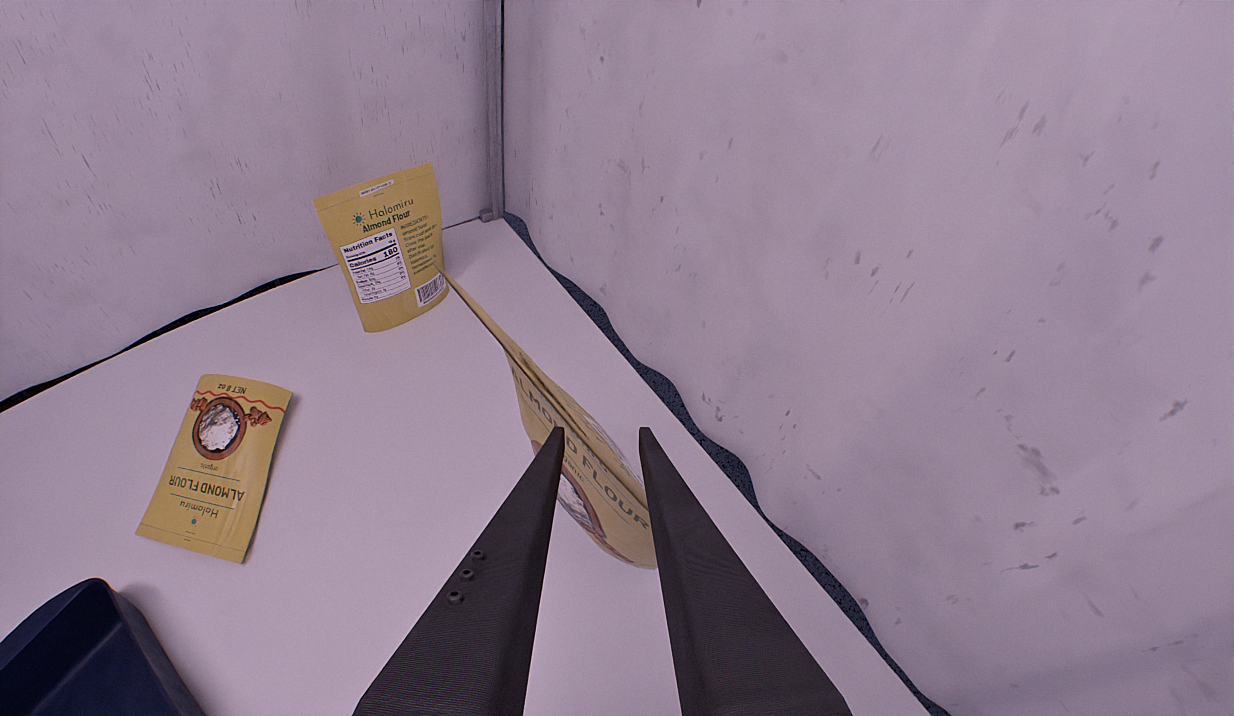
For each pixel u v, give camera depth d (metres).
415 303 0.624
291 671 0.336
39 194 0.331
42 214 0.345
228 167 0.500
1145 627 0.181
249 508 0.418
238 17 0.384
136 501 0.396
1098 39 0.133
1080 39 0.141
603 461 0.157
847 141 0.284
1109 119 0.145
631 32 0.418
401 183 0.526
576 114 0.536
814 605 0.447
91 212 0.399
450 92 0.624
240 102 0.456
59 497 0.366
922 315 0.281
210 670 0.313
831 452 0.395
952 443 0.302
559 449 0.148
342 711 0.325
